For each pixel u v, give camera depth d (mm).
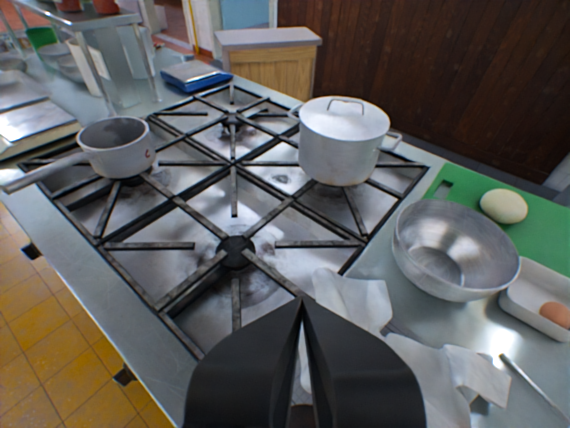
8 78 1100
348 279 571
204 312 572
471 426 403
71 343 1324
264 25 4284
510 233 665
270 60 1705
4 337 1331
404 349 473
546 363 480
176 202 687
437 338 500
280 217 761
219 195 809
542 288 578
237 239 647
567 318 490
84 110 998
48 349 1302
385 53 2513
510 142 2279
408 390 62
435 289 488
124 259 649
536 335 513
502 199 668
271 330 92
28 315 1405
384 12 2351
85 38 908
